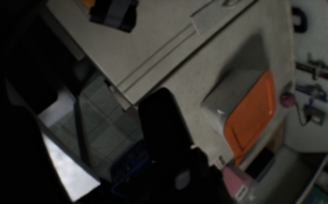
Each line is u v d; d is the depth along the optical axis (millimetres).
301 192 951
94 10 75
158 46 302
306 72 655
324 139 786
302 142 1022
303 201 783
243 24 384
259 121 417
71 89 1148
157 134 85
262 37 443
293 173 1080
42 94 783
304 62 630
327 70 534
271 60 515
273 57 516
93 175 490
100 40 249
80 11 216
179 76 351
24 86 717
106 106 1339
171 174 74
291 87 711
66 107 972
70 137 1279
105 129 1414
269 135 772
